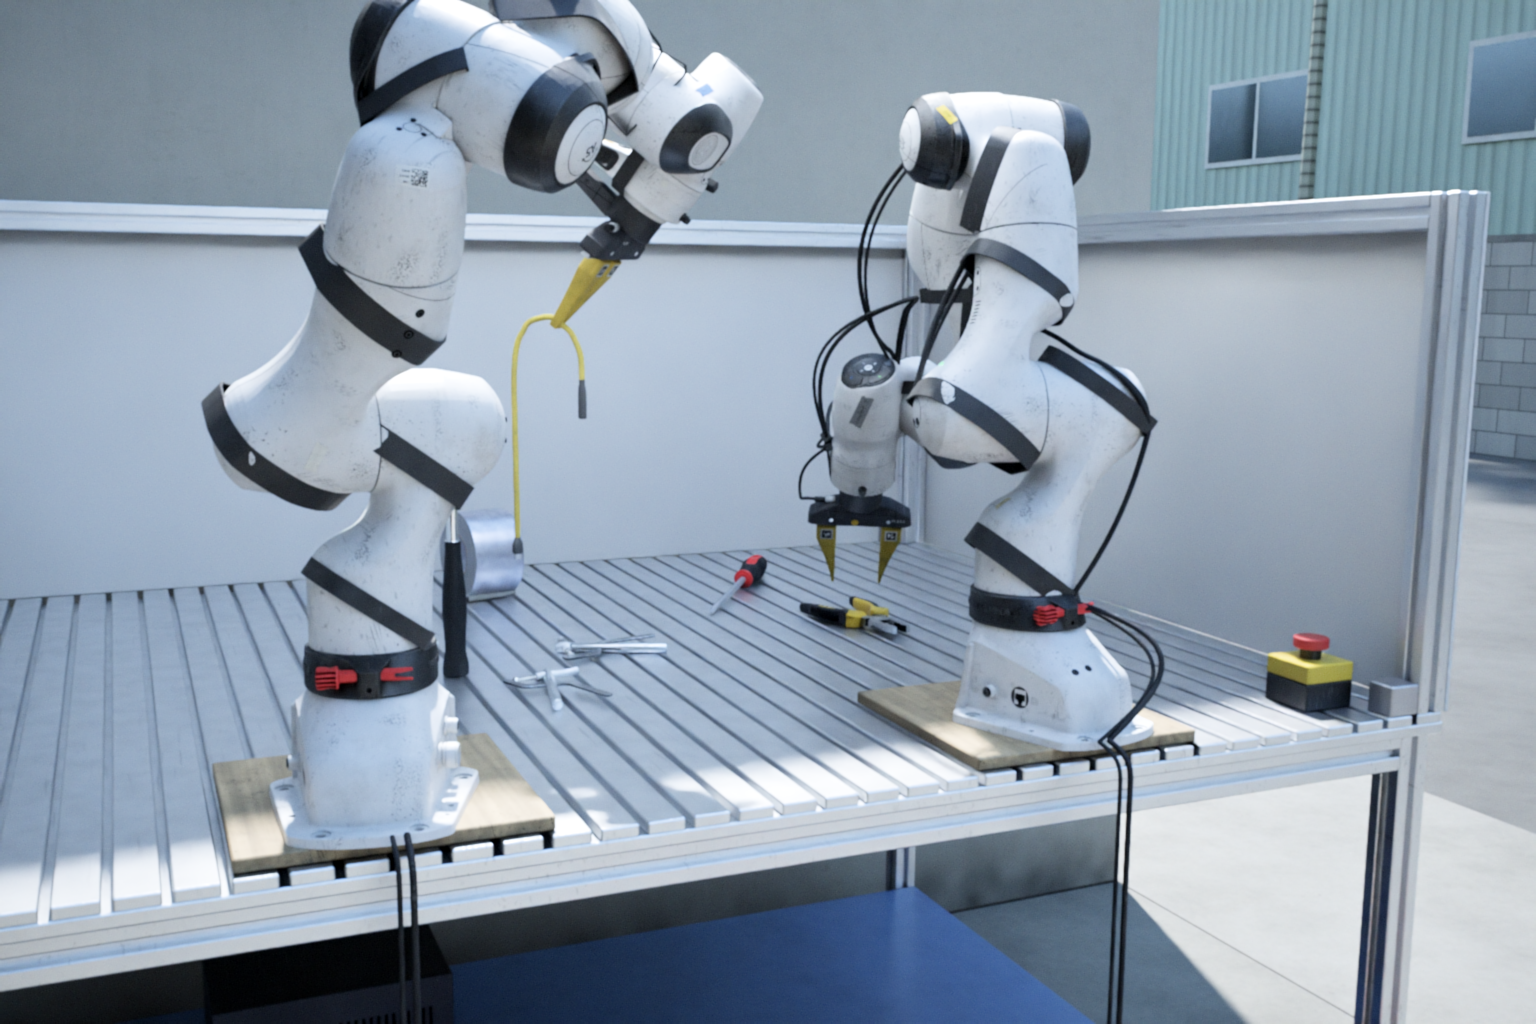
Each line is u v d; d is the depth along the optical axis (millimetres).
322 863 1251
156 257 2276
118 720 1650
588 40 1236
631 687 1814
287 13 2529
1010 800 1521
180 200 2501
